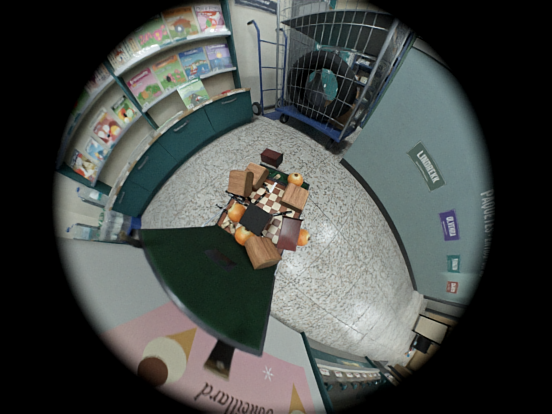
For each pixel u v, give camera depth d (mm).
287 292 363
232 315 79
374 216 496
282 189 488
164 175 526
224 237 356
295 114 617
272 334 158
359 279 348
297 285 377
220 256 228
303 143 717
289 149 682
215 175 601
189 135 500
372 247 417
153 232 112
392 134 178
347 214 507
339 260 413
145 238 81
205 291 98
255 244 283
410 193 211
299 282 383
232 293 128
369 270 359
